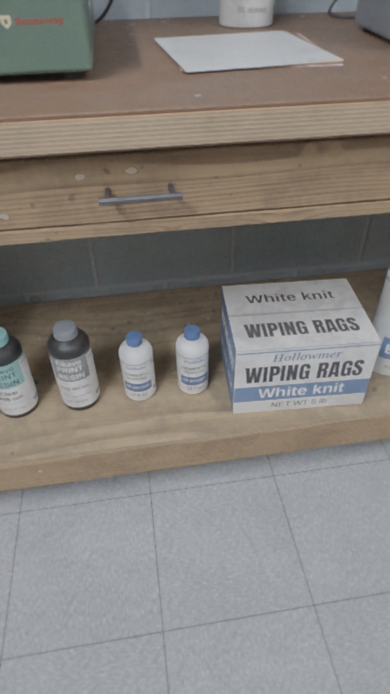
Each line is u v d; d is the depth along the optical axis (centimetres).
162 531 110.6
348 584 101.6
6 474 103.5
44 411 111.3
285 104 57.8
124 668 90.7
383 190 73.0
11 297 142.9
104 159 63.7
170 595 100.3
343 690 87.9
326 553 106.5
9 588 101.5
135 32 90.5
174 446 106.2
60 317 136.9
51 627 96.0
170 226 71.5
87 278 142.2
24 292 142.0
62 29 60.4
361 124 60.9
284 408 110.8
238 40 82.0
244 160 66.7
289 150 66.8
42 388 116.7
